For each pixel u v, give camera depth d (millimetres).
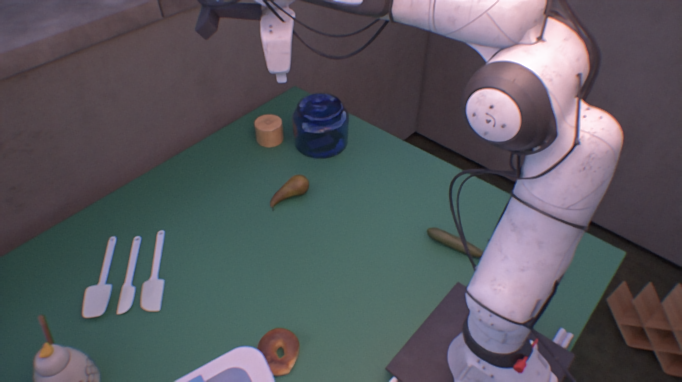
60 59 1258
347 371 1066
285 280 1236
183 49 1518
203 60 1594
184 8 1428
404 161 1566
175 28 1462
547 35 594
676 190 2140
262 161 1564
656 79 1964
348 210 1411
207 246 1315
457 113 2750
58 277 1242
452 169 1539
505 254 724
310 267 1266
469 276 1246
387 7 618
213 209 1413
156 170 1532
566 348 1106
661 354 1935
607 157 588
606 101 2147
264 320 1155
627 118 2123
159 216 1393
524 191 670
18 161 1304
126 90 1440
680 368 1912
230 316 1162
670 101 1971
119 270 1258
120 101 1442
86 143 1426
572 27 618
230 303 1188
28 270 1257
